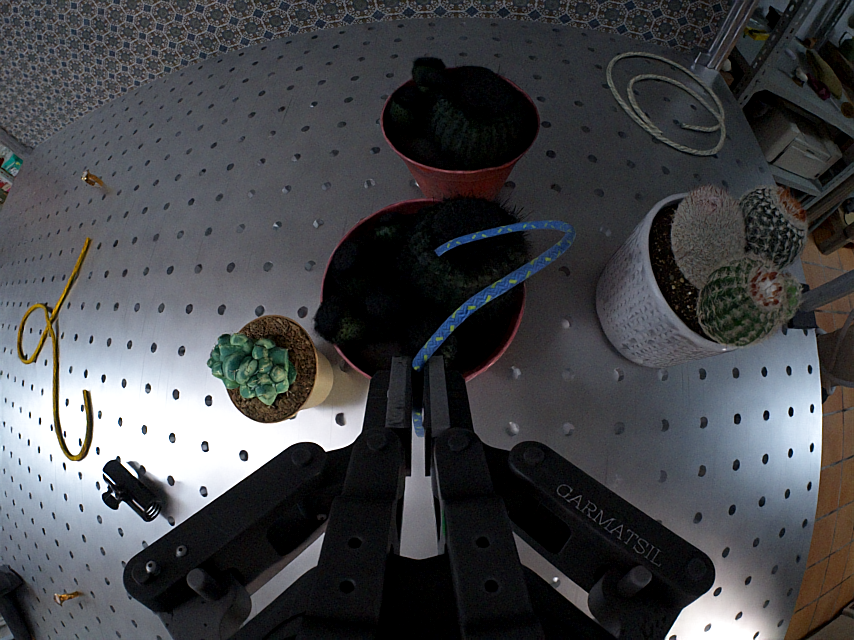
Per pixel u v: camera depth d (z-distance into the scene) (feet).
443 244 0.573
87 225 1.379
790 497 0.801
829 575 2.320
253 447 1.025
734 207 0.550
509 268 0.617
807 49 1.650
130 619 0.841
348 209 1.211
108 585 0.884
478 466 0.261
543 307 1.071
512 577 0.165
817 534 2.643
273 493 0.228
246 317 1.139
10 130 1.495
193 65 1.654
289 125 1.359
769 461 0.857
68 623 0.793
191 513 0.974
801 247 0.511
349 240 0.776
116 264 1.272
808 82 1.592
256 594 0.892
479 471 0.256
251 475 0.239
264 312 1.138
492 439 0.986
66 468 1.036
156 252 1.256
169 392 1.092
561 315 1.061
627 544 0.188
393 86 1.369
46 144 1.822
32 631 0.720
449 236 0.611
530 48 1.399
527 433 0.982
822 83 1.491
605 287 0.954
